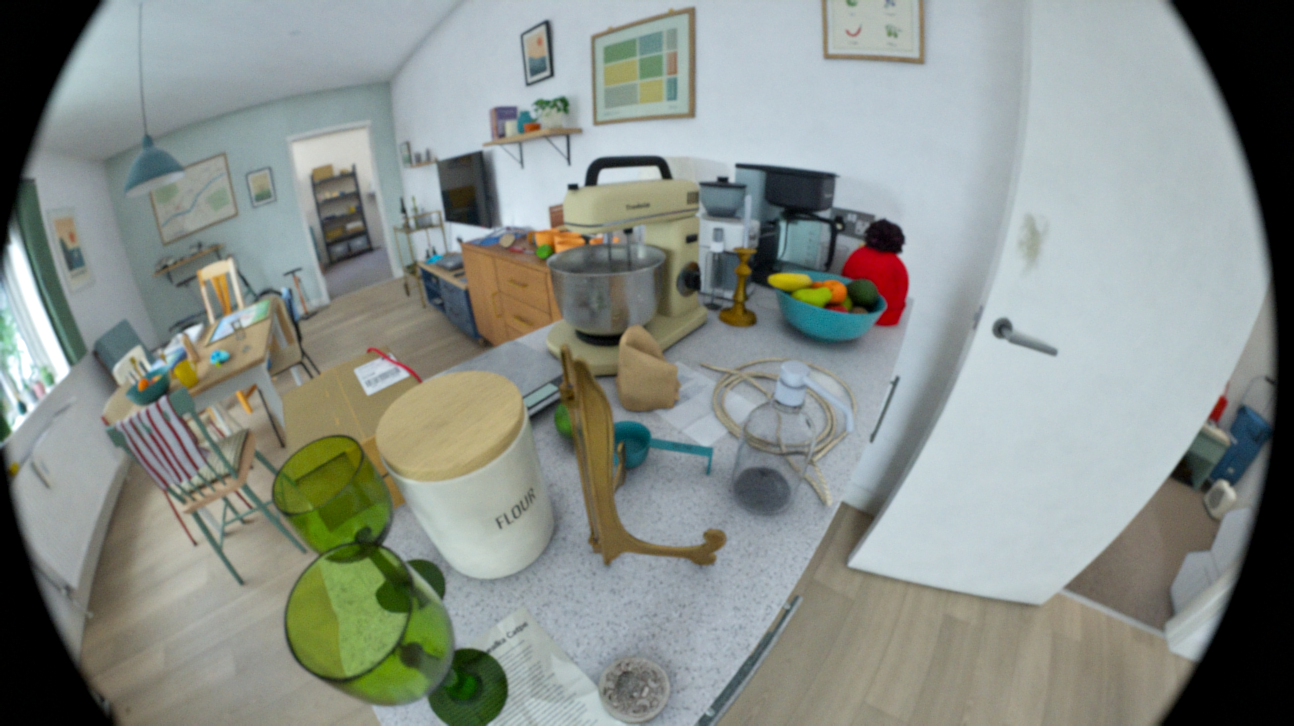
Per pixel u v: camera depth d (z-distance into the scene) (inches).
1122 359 16.28
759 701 30.01
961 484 30.43
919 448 32.57
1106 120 10.70
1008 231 19.74
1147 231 11.51
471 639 10.10
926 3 21.36
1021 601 30.43
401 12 66.19
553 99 58.49
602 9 47.80
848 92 32.58
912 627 33.78
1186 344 10.89
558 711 8.24
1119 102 9.20
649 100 50.66
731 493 16.05
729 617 11.04
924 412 40.71
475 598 11.54
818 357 26.17
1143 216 11.38
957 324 34.30
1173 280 10.76
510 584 12.20
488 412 11.30
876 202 36.27
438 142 108.96
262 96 82.34
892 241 28.71
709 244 34.09
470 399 11.89
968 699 22.81
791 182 32.08
